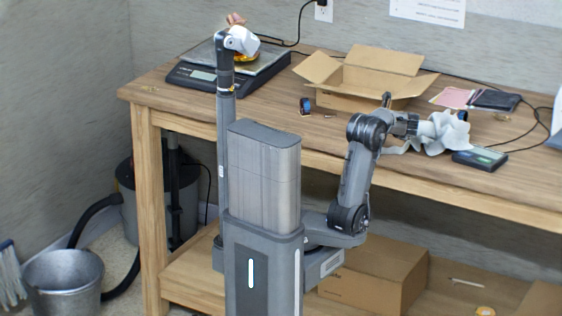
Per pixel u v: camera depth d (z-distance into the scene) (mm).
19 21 3963
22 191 4187
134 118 3793
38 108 4157
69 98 4300
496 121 3530
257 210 2931
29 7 3992
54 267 4101
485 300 3901
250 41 2901
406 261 3833
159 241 4006
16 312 4184
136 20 4504
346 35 4038
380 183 3408
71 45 4239
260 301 3028
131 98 3722
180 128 3728
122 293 4291
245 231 2967
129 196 4422
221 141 2995
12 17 3928
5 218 4140
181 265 4092
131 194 4407
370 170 3026
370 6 3942
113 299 4255
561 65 3676
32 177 4218
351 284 3824
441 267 4084
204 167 4632
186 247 4238
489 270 4128
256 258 2976
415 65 3689
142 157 3846
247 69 3735
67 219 4465
